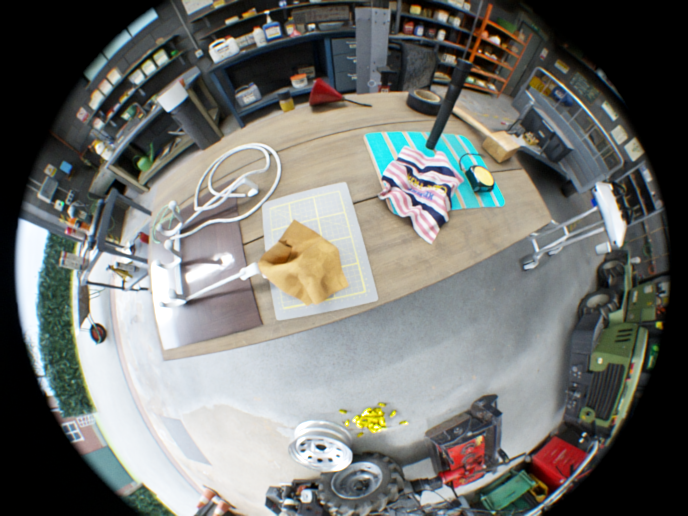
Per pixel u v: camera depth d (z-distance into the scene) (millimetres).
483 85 1422
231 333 292
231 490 659
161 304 252
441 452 678
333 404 953
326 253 283
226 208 344
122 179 1029
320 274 270
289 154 367
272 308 301
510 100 1655
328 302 296
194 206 355
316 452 787
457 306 1036
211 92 1141
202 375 1007
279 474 790
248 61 967
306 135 378
